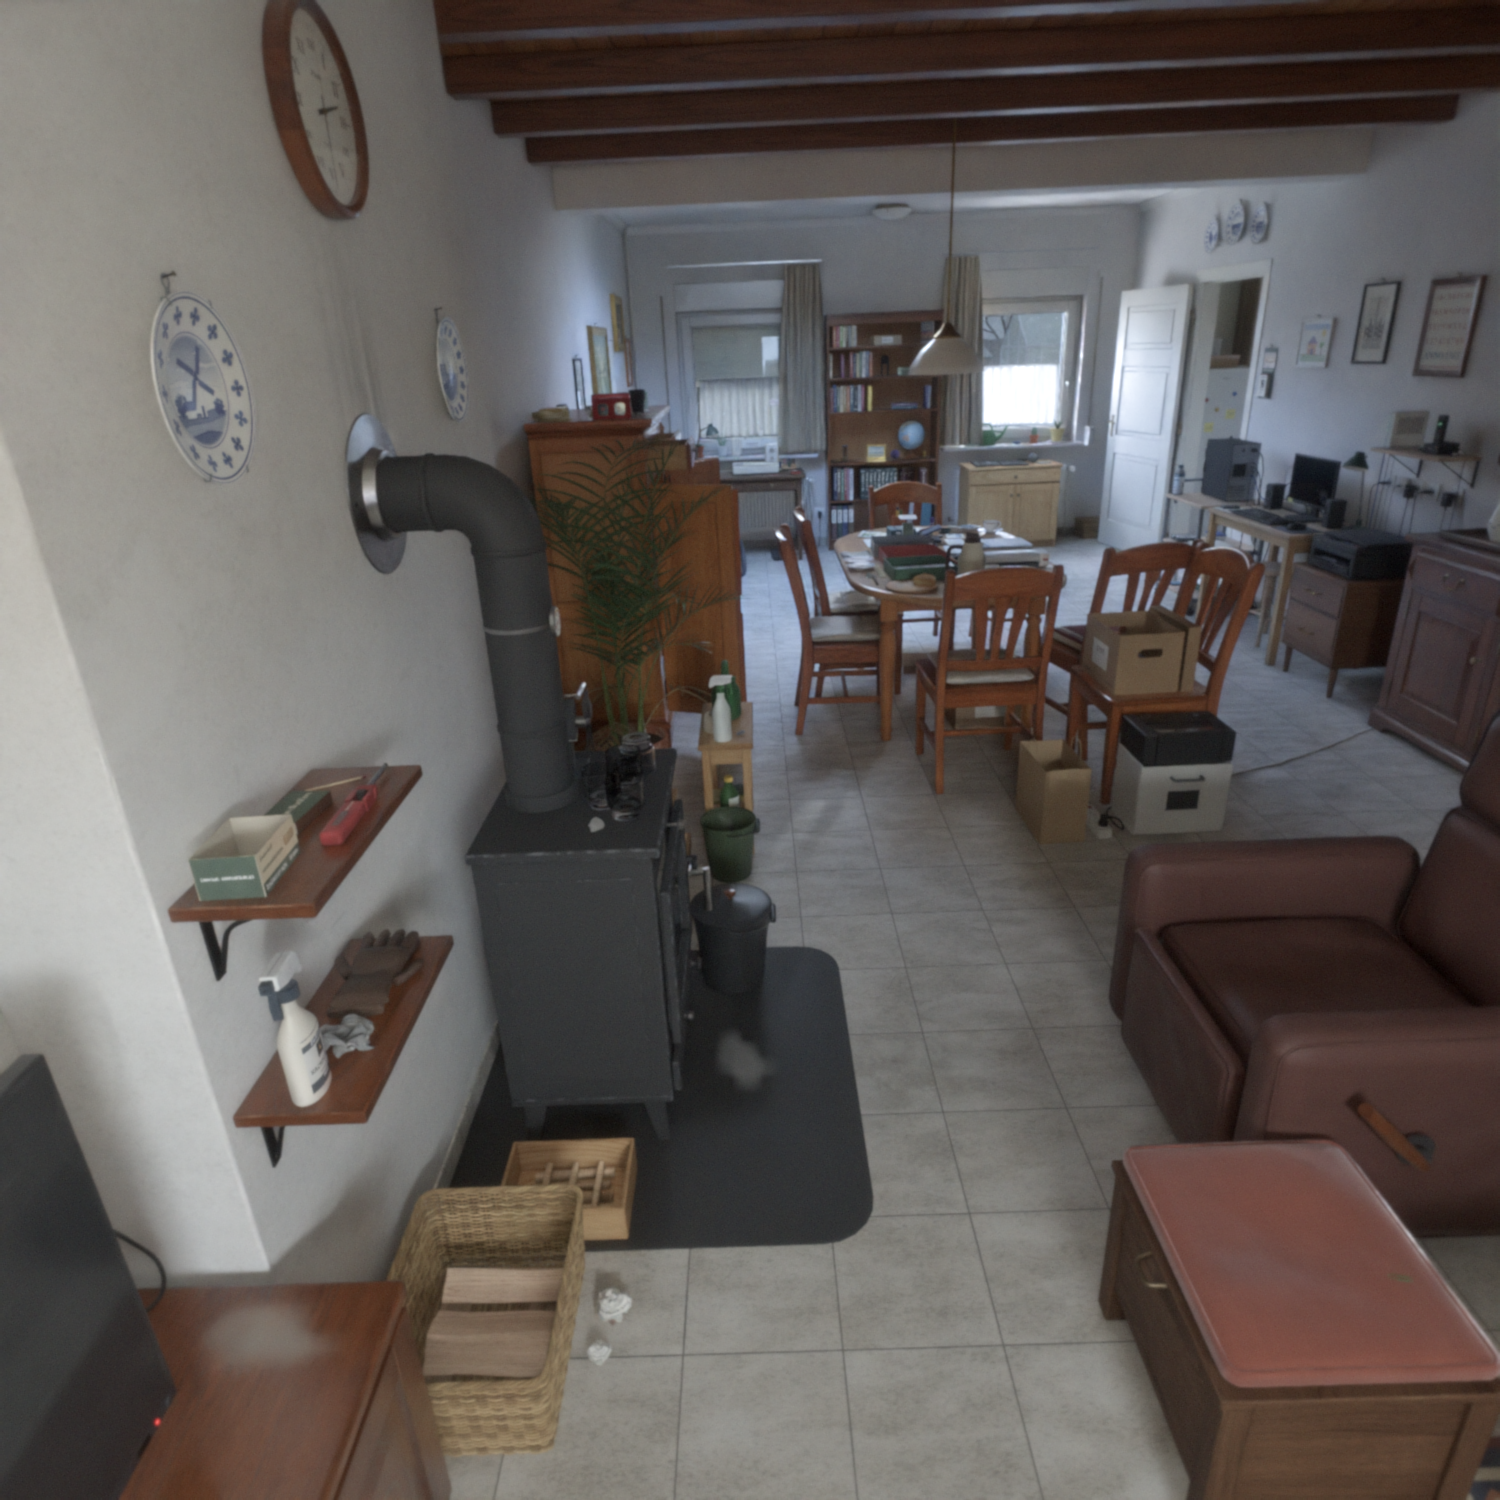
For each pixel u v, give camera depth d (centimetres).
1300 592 511.5
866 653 460.2
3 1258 94.1
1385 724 447.3
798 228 827.2
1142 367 792.6
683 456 429.9
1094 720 480.2
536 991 215.1
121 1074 131.3
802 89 396.2
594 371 628.4
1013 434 901.5
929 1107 242.8
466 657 256.4
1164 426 769.8
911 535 513.0
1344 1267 150.9
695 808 406.4
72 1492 102.0
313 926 164.1
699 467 522.4
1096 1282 196.2
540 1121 232.8
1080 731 431.6
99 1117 134.2
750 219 809.6
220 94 144.7
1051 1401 174.7
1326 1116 176.8
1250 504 618.7
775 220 819.7
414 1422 142.4
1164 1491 160.5
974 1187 219.4
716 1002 284.3
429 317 236.9
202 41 140.3
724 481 839.0
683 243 831.3
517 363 428.5
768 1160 228.3
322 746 170.1
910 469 888.9
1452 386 467.9
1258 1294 146.0
